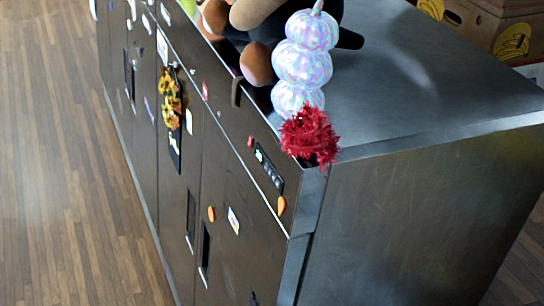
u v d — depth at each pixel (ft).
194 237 7.940
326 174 4.212
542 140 4.545
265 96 4.967
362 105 4.769
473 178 4.644
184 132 7.538
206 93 6.232
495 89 4.857
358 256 4.960
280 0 4.506
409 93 4.881
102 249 12.605
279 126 4.585
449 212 4.863
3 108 17.688
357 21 6.114
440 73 5.129
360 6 6.434
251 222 5.441
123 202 13.838
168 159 8.854
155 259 12.277
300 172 4.174
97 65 19.649
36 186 14.514
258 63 4.788
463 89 4.886
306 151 4.050
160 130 9.110
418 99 4.796
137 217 13.381
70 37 21.600
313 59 4.226
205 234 7.505
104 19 13.646
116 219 13.365
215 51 5.714
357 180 4.331
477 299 5.978
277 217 4.799
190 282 8.691
